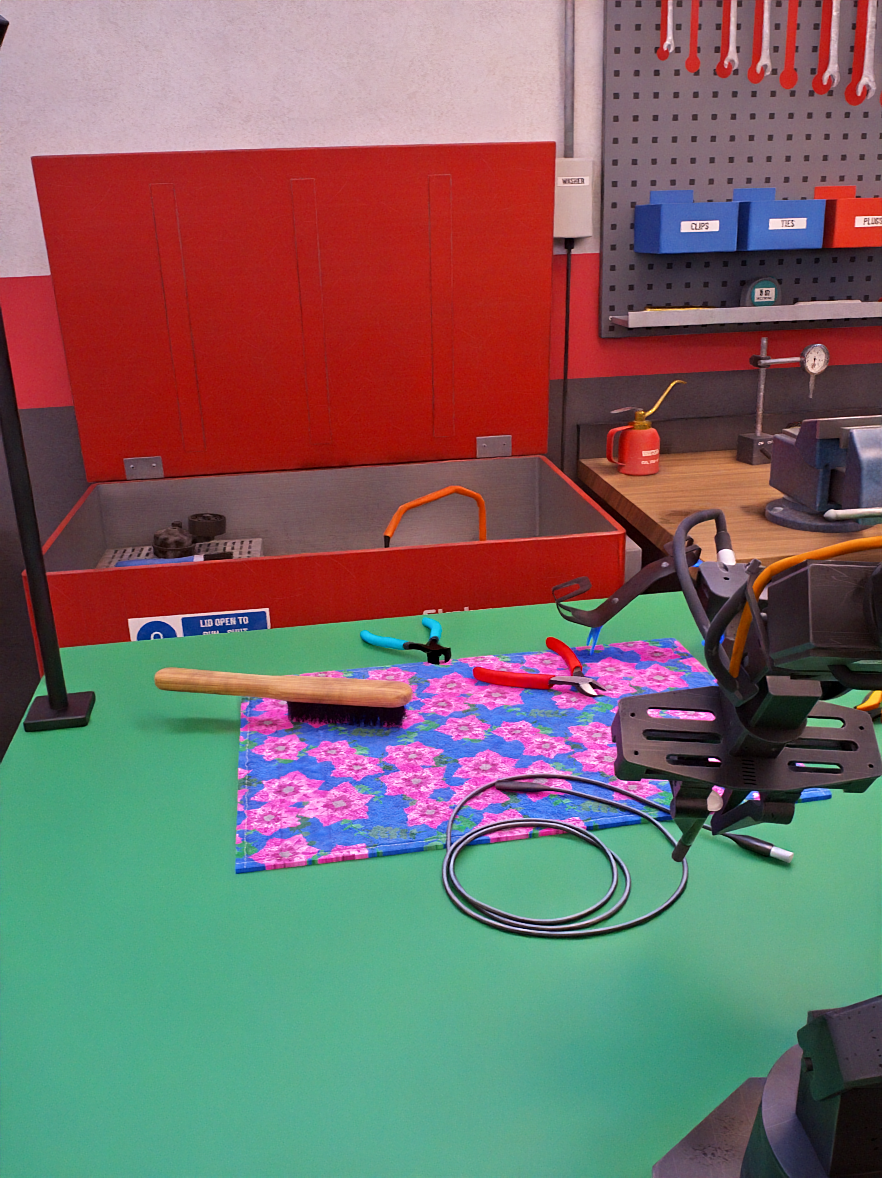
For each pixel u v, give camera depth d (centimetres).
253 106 181.2
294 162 175.0
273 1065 58.9
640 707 59.0
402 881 75.1
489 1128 54.3
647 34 182.8
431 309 189.1
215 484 196.4
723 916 70.1
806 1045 41.4
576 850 78.1
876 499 140.7
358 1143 53.6
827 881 73.4
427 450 201.1
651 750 57.3
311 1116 55.4
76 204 173.1
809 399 213.8
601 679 105.9
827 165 194.8
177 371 187.6
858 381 213.9
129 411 189.7
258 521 199.9
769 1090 45.8
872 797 83.6
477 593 152.2
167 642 120.4
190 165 172.9
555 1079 57.3
